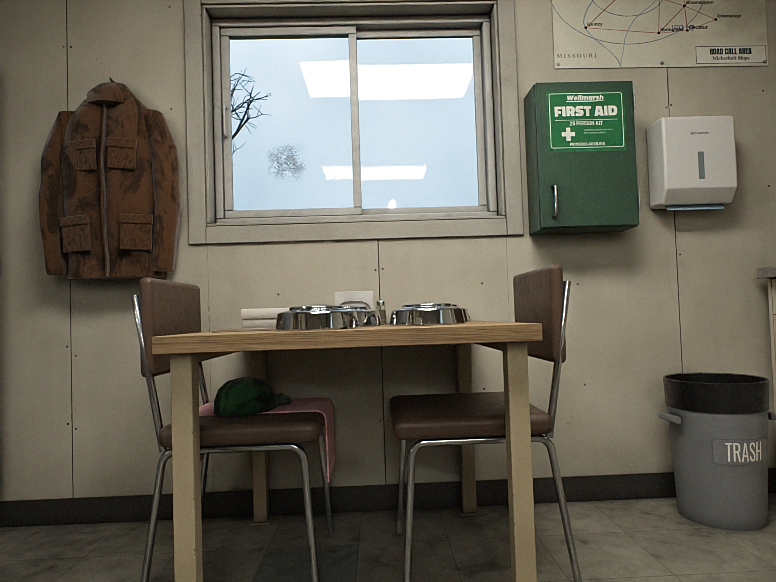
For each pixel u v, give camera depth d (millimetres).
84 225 1965
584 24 2190
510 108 2159
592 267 2160
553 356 1474
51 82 2119
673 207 2100
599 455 2135
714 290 2173
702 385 1834
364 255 2133
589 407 2140
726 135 2061
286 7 2161
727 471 1807
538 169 2020
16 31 2122
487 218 2151
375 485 2101
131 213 1987
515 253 2153
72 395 2080
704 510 1853
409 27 2282
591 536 1796
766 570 1528
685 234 2177
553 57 2185
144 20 2139
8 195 2099
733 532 1790
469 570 1587
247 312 1844
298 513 2088
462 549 1730
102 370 2087
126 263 1995
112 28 2134
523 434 1268
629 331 2156
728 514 1811
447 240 2146
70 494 2067
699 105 2197
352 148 2232
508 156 2153
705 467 1843
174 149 2040
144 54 2134
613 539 1767
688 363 2159
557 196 1964
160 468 1438
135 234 1977
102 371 2087
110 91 2010
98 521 2064
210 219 2128
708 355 2163
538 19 2188
